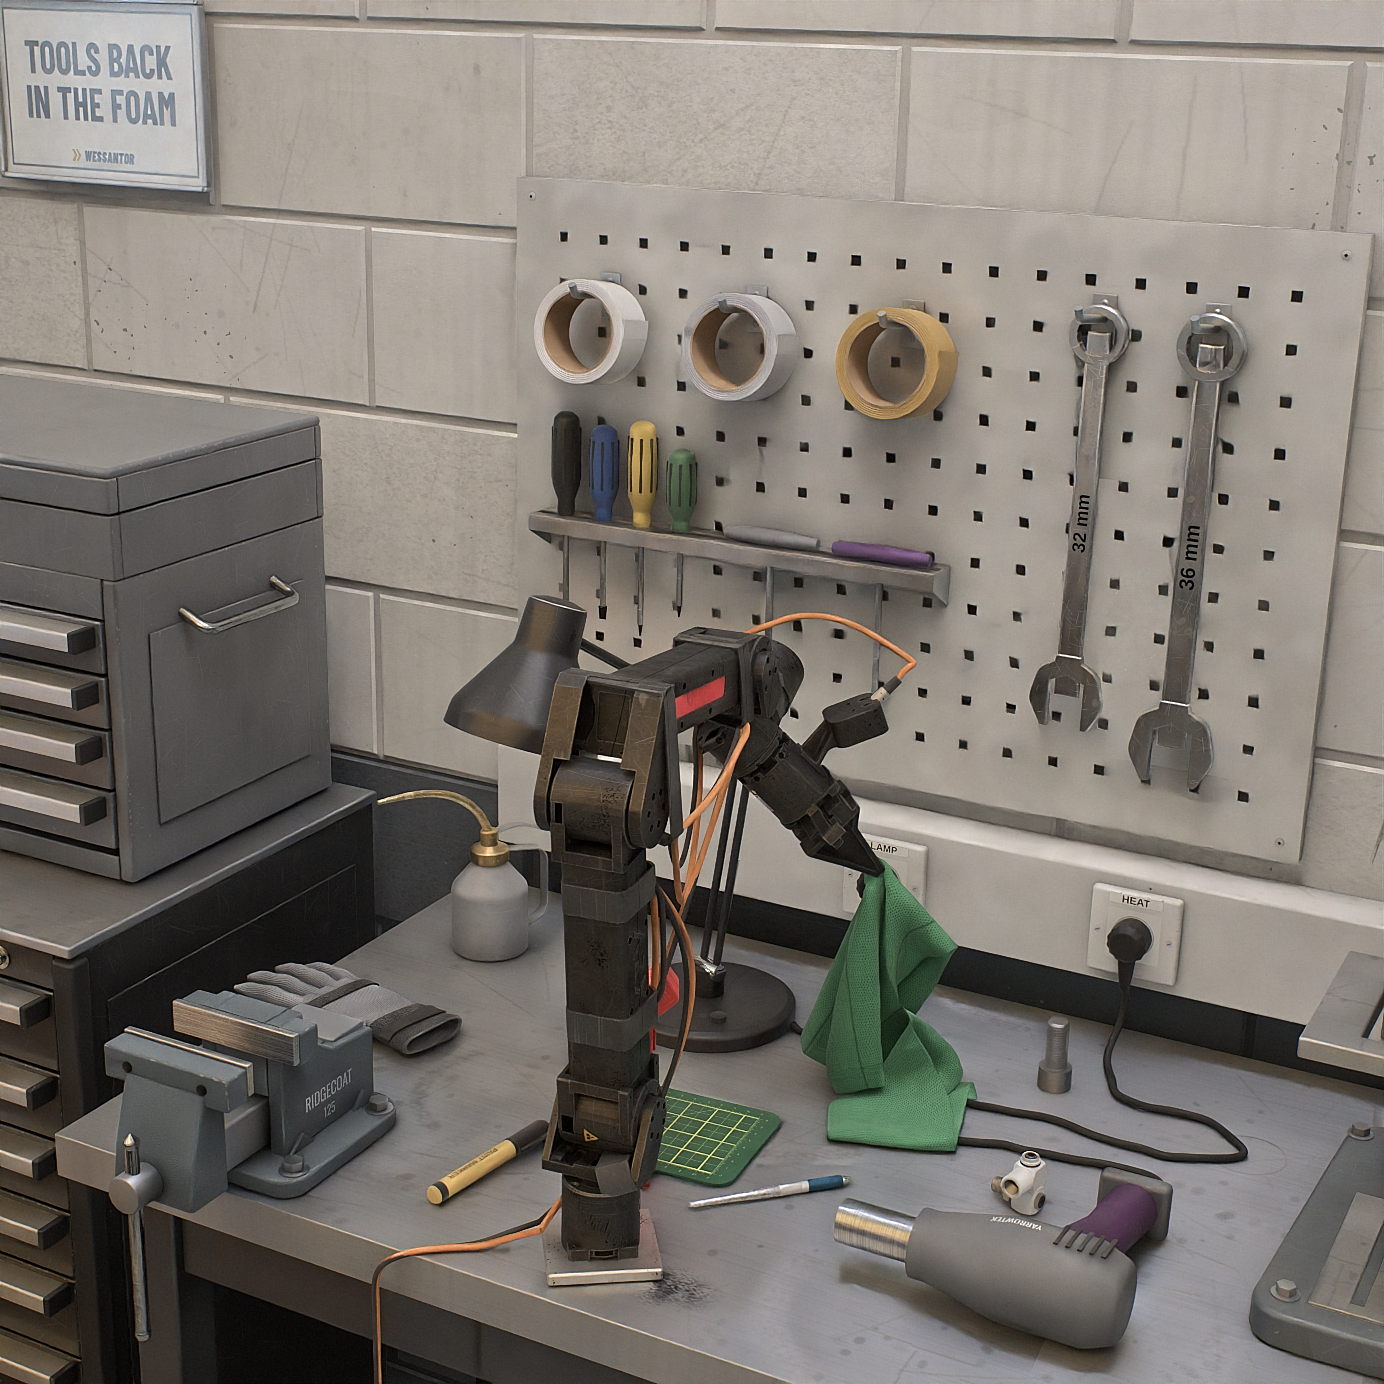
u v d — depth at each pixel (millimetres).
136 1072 1694
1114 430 1914
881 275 1979
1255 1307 1585
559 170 2133
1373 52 1753
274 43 2253
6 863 2154
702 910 2285
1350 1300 1581
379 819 2464
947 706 2063
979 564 2031
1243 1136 1871
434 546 2326
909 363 1989
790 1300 1621
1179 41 1820
